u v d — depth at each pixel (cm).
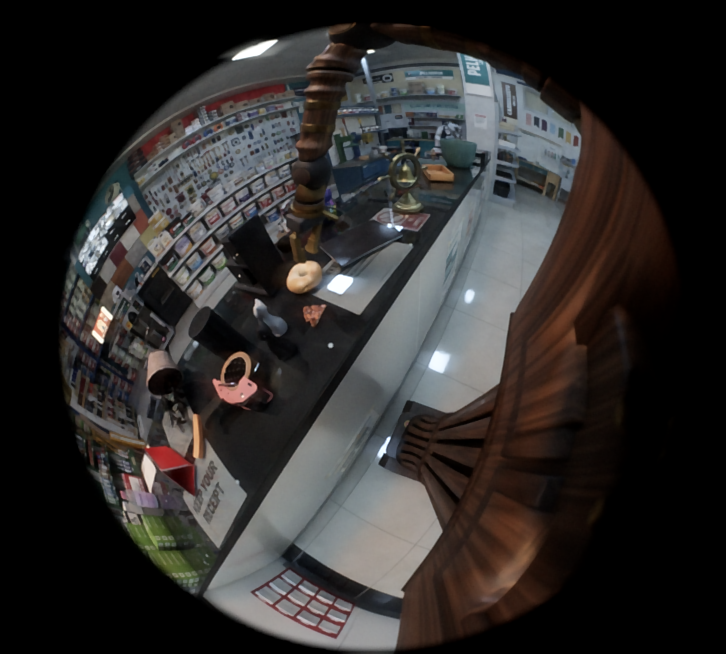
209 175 237.4
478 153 145.1
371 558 74.6
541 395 7.1
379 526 89.3
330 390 39.8
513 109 142.8
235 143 228.9
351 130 197.6
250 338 48.4
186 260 196.8
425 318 115.1
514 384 12.4
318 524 92.6
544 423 5.9
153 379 31.4
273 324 41.9
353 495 103.4
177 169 149.0
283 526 53.7
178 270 187.9
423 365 142.6
